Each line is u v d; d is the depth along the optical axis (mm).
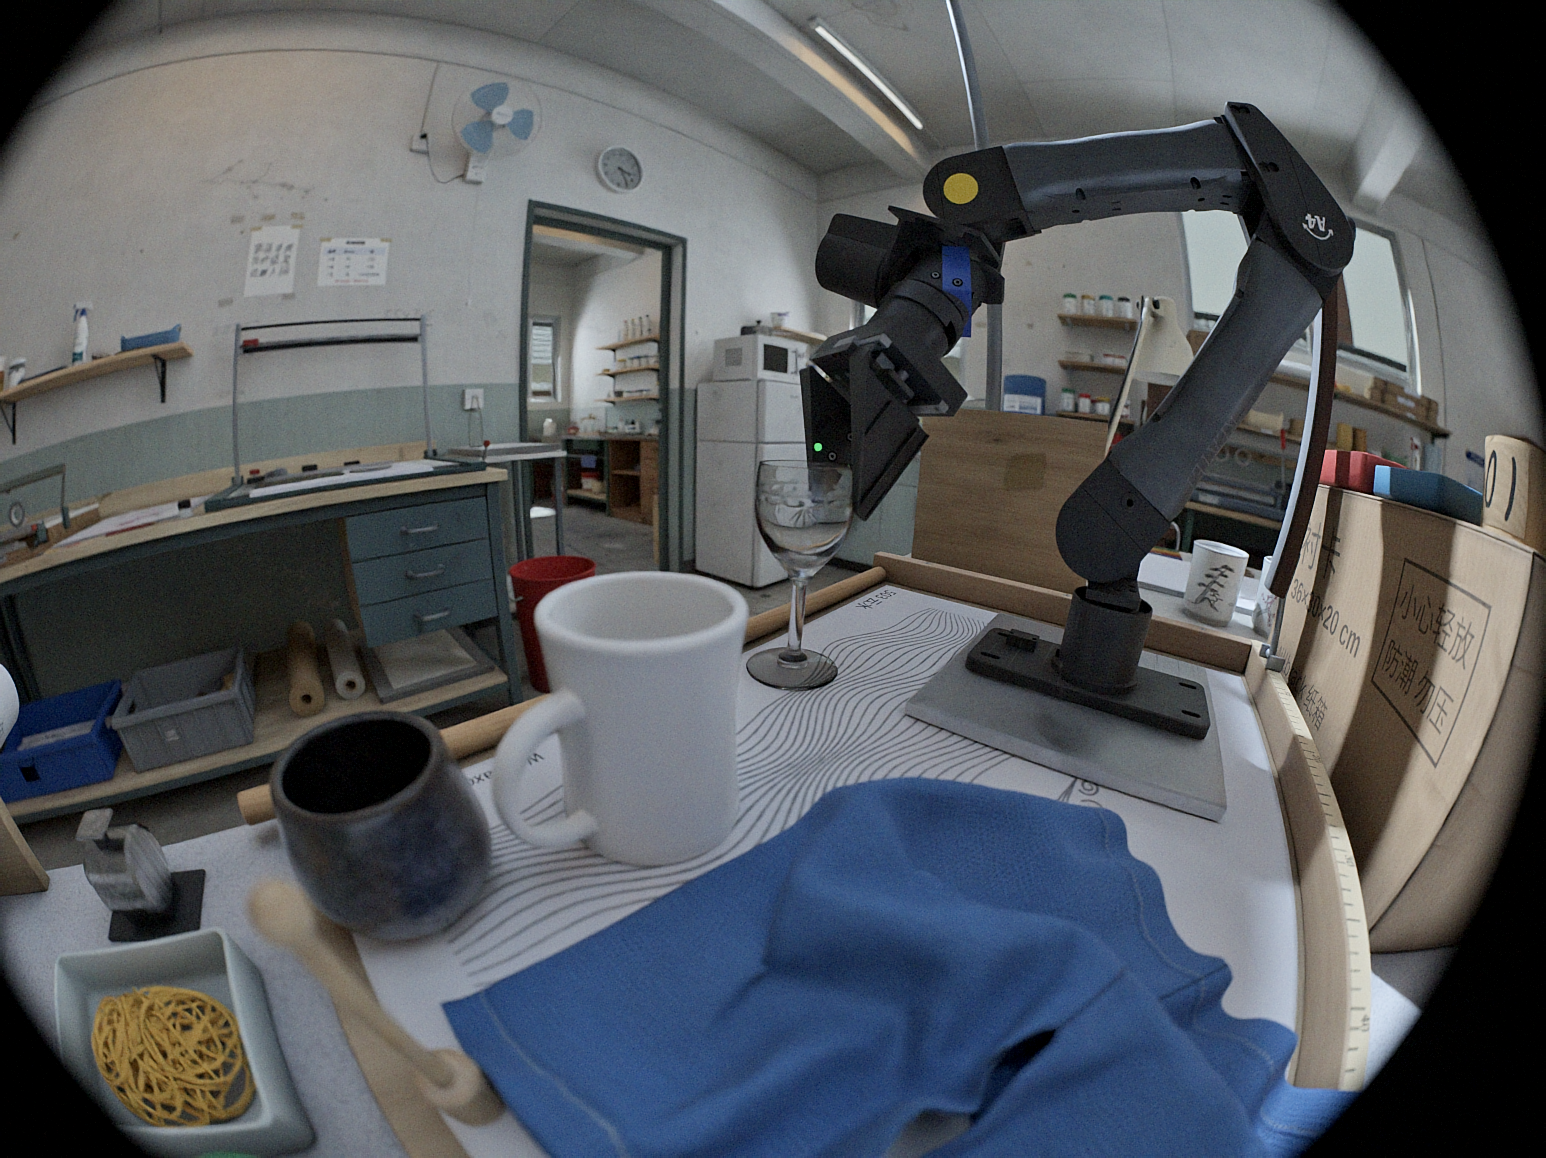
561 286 5772
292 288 1291
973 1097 64
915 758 256
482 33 1339
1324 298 115
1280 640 263
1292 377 1314
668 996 123
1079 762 219
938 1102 64
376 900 110
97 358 658
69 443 690
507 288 1968
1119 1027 65
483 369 1998
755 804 225
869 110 2038
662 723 168
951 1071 82
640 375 5208
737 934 150
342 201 1304
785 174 3034
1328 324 157
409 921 116
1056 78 1423
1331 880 68
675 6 1217
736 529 2870
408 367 1752
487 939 138
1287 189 99
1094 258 2141
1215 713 251
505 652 1502
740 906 163
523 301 2032
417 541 1238
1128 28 797
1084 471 454
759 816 217
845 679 347
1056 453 473
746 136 2690
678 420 2879
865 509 306
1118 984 78
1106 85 1295
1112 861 149
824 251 340
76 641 788
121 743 699
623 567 3305
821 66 1696
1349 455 165
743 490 2779
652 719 167
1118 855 155
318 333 1432
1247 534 1837
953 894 153
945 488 576
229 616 1364
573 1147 54
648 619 234
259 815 154
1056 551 492
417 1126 58
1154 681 271
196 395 1115
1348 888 55
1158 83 1059
